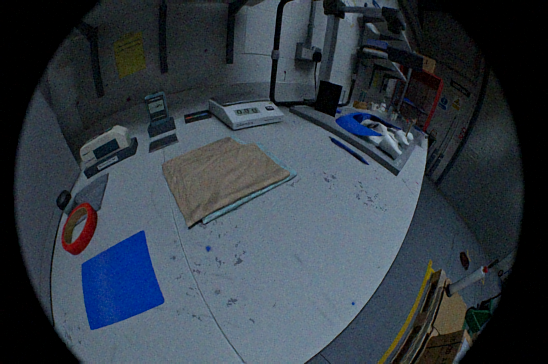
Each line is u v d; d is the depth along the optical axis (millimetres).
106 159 231
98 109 245
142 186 213
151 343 67
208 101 477
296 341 94
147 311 91
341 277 141
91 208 140
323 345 89
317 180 255
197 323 98
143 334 71
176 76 372
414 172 333
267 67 535
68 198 121
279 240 173
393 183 275
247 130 378
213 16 267
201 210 171
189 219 164
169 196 206
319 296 127
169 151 294
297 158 298
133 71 259
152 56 267
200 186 212
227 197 188
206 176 228
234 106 382
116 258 120
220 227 178
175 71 357
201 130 372
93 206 161
